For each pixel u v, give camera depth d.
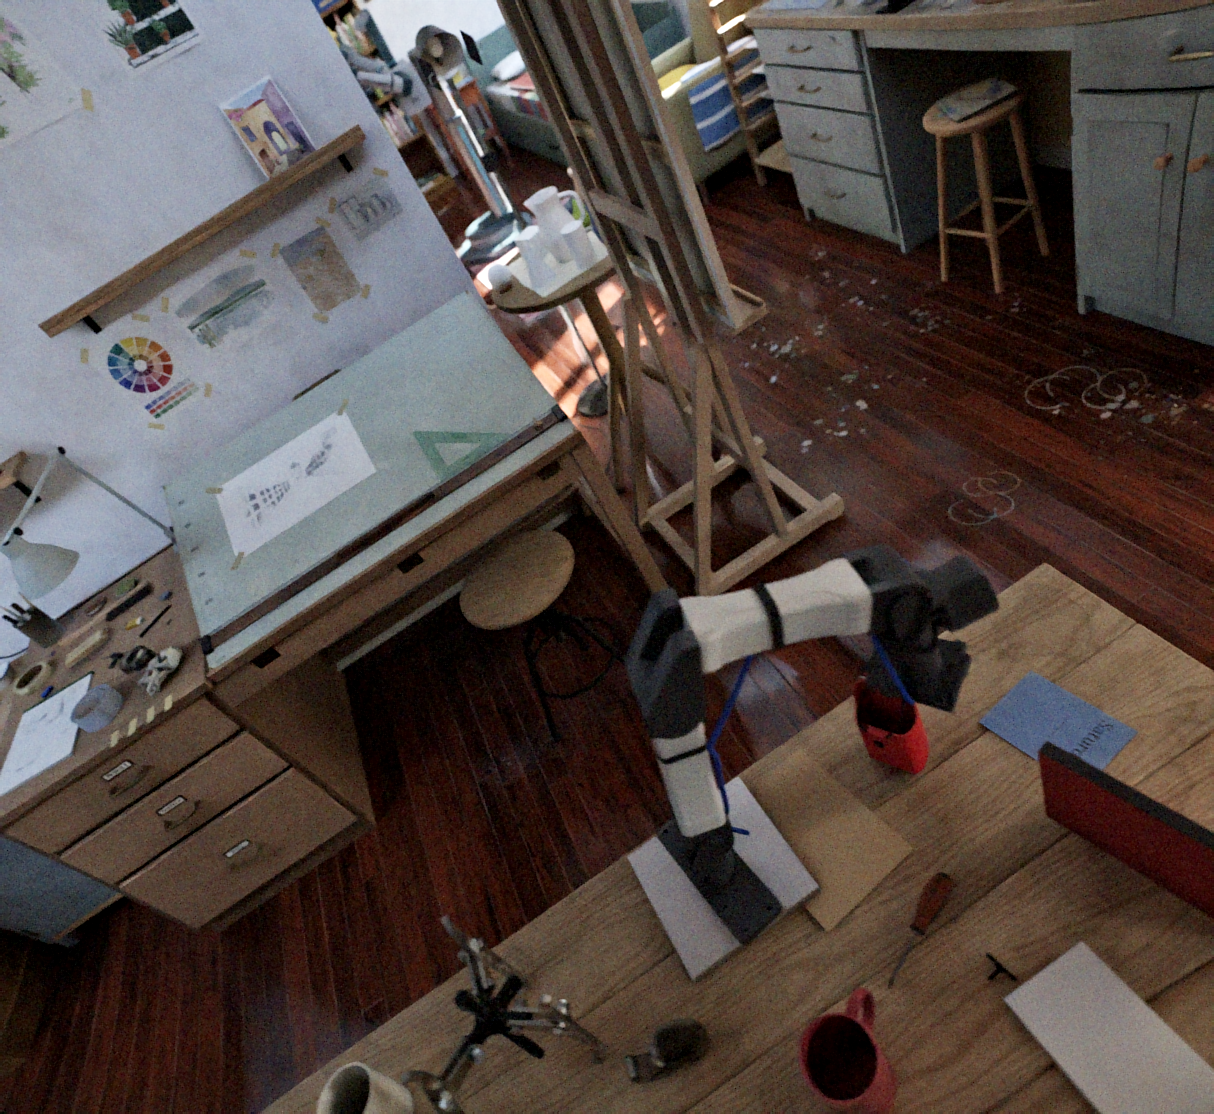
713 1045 0.973
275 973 2.243
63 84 1.949
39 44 1.911
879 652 0.892
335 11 6.168
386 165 2.280
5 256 2.060
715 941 1.037
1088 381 2.467
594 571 2.819
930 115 2.722
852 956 0.976
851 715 1.188
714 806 0.961
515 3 1.885
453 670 2.776
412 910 2.197
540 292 2.554
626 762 2.228
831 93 3.119
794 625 0.813
